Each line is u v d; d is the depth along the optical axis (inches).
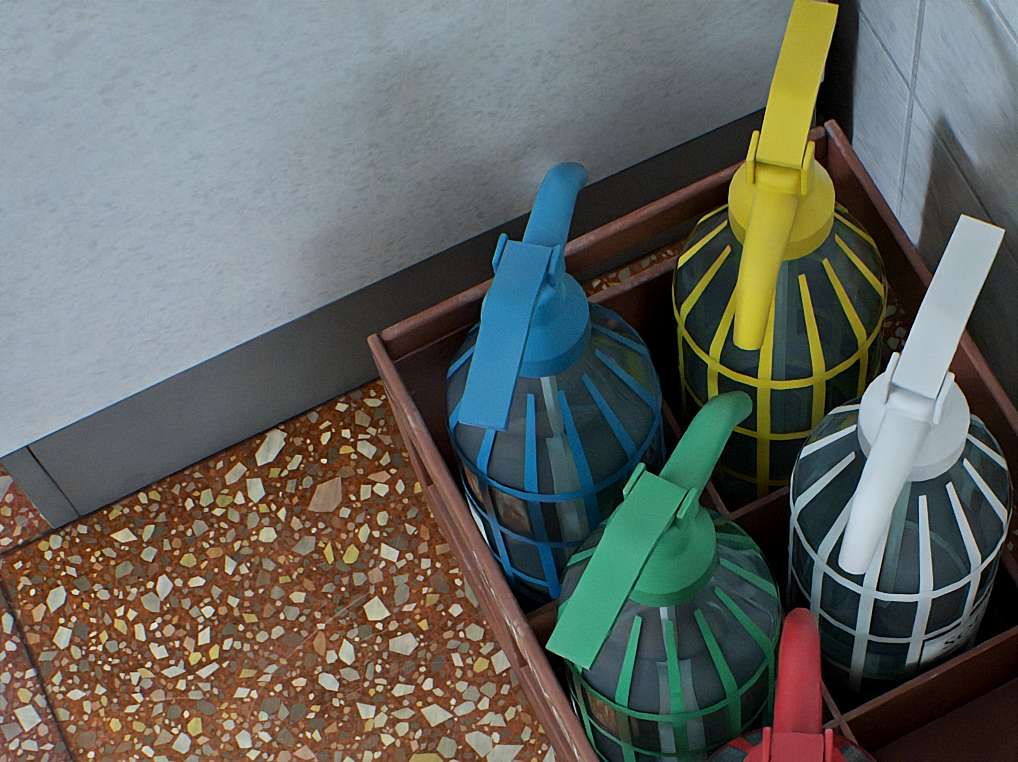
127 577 47.32
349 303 45.15
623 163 45.26
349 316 45.61
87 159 36.74
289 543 47.45
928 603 39.14
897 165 46.73
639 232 41.21
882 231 41.07
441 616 46.85
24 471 44.88
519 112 41.76
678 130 45.09
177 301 42.01
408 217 43.27
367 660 46.60
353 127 39.64
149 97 36.06
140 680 46.60
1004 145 40.15
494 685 46.36
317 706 46.32
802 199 36.69
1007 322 44.64
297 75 37.46
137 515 47.75
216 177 39.01
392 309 46.19
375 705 46.30
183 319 42.68
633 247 48.70
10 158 35.70
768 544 45.39
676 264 40.95
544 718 43.48
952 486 37.14
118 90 35.50
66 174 36.82
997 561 42.06
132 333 42.25
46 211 37.47
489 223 44.92
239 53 36.16
